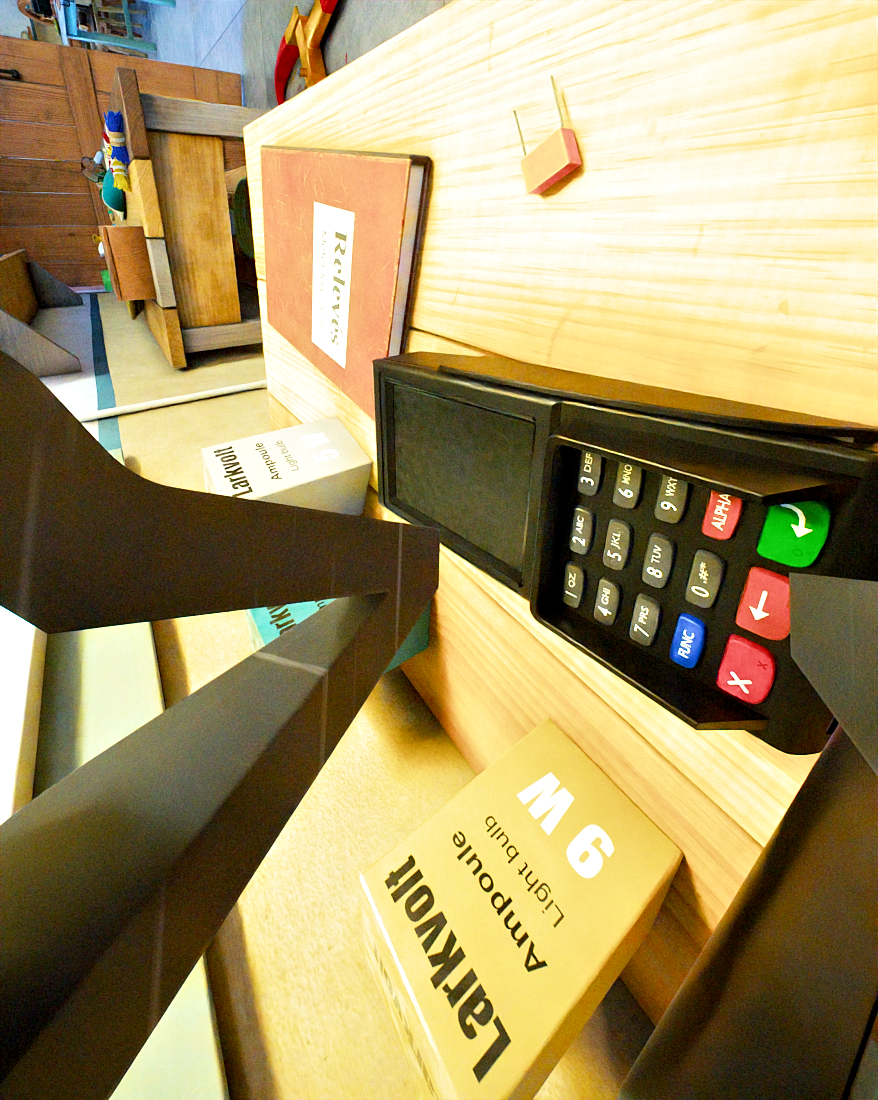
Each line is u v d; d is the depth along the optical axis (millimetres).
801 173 102
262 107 2104
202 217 1008
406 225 218
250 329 1148
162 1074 180
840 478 89
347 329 285
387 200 219
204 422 813
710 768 151
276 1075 192
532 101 155
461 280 205
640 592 129
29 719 290
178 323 1026
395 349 256
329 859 257
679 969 180
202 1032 190
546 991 136
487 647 248
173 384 1005
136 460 686
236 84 2233
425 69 196
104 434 770
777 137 104
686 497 112
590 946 145
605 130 136
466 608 258
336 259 277
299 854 259
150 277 1005
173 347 1040
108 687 331
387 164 213
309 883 247
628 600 132
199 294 1067
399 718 329
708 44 111
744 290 115
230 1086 189
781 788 133
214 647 385
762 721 112
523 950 144
